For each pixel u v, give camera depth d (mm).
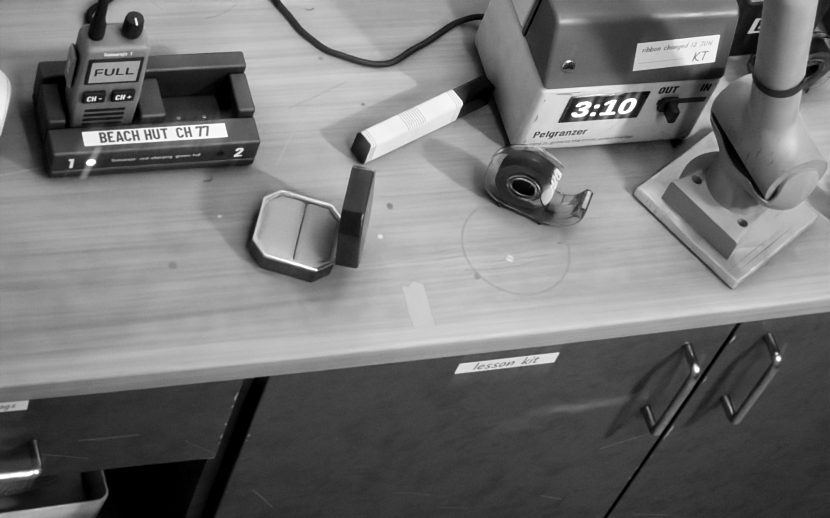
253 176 1975
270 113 2027
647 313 1994
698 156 2102
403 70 2104
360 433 2040
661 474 2320
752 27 2201
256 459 2024
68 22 2031
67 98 1905
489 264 1983
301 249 1915
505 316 1950
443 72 2116
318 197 1980
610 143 2102
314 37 2094
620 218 2058
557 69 1988
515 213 2028
